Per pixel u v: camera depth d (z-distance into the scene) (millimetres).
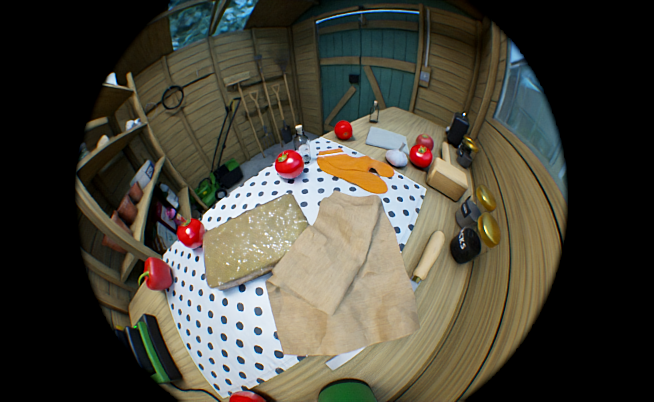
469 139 307
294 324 143
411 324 105
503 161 153
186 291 152
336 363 97
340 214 213
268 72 1347
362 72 1083
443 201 259
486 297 78
